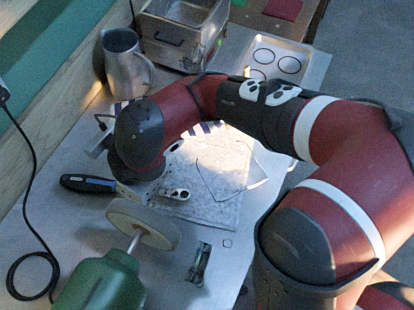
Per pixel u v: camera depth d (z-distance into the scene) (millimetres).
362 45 2391
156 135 657
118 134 662
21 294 826
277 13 1395
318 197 354
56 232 894
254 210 931
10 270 840
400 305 660
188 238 894
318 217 341
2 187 866
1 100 723
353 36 2427
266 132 549
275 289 365
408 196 359
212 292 837
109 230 899
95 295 637
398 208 354
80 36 962
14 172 885
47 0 816
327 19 2497
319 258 330
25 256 854
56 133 981
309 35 2335
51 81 905
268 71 1145
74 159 988
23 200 931
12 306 814
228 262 869
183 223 911
